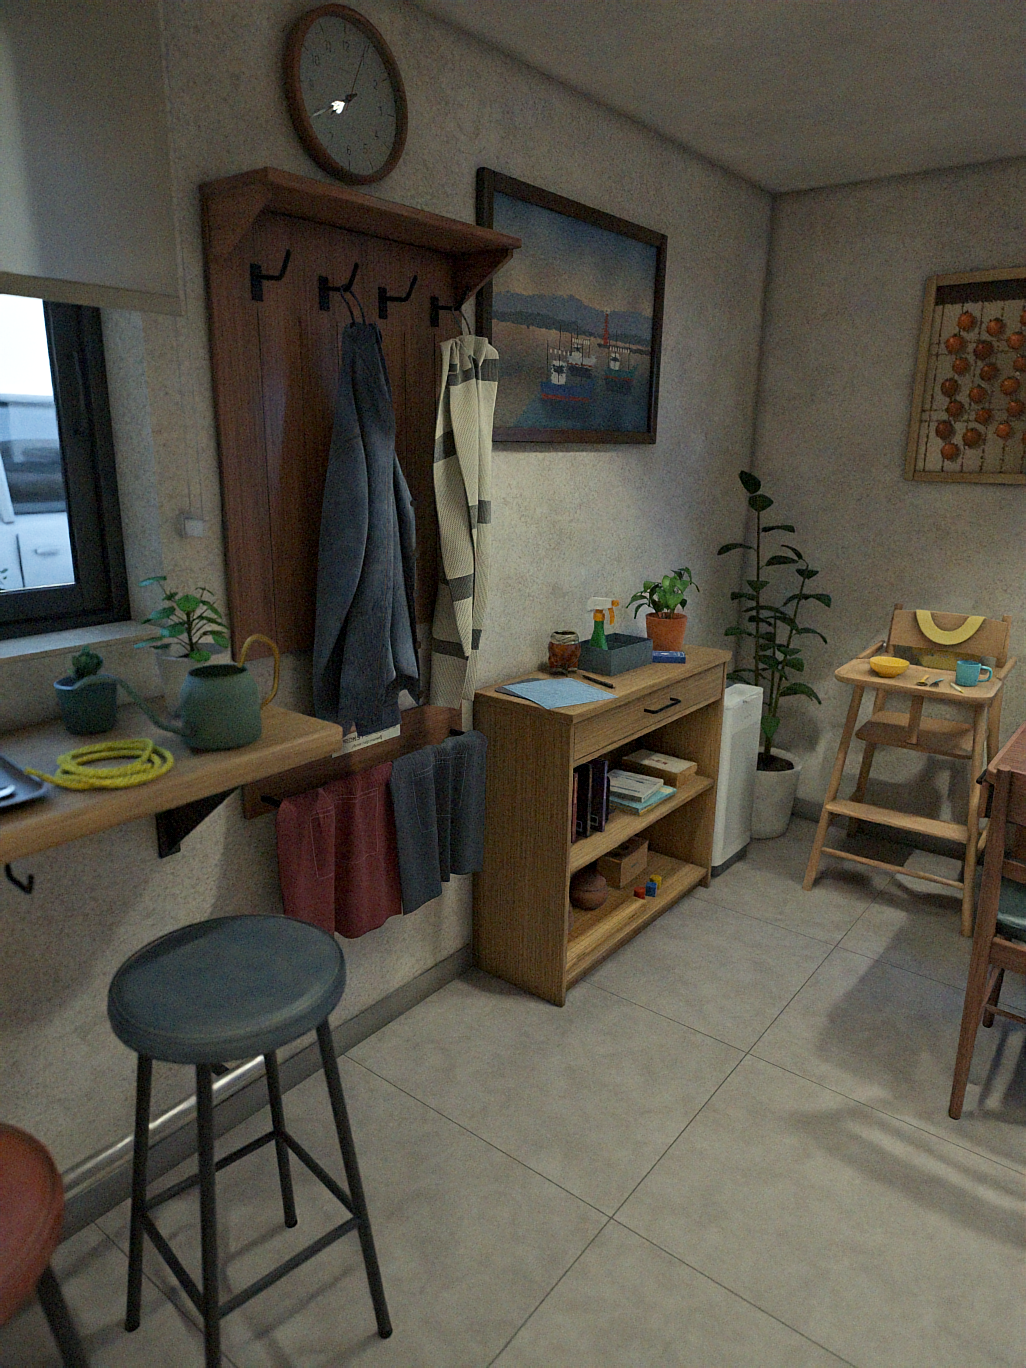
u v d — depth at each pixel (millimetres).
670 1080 2048
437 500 1913
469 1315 1495
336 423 1657
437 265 1897
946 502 2945
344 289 1644
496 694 2233
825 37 1870
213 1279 1222
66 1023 1555
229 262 1524
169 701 1456
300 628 1780
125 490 1573
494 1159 1817
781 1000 2345
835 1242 1641
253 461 1629
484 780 2203
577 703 2163
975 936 1878
